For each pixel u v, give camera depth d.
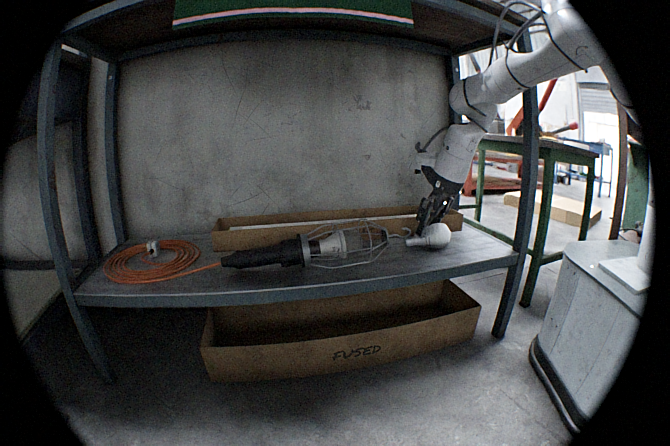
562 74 0.269
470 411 0.473
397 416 0.496
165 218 0.786
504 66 0.355
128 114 0.676
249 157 0.794
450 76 0.812
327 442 0.442
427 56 0.806
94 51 0.453
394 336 0.644
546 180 0.707
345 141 0.836
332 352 0.620
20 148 0.569
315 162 0.836
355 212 0.852
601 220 1.800
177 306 0.486
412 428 0.459
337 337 0.611
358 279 0.545
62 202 0.682
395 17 0.403
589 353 0.349
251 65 0.721
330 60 0.760
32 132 0.506
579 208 1.783
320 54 0.750
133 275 0.535
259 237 0.689
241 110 0.753
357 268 0.591
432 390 0.556
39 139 0.331
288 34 0.682
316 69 0.761
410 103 0.841
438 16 0.558
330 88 0.784
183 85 0.695
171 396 0.516
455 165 0.560
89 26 0.363
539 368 0.513
